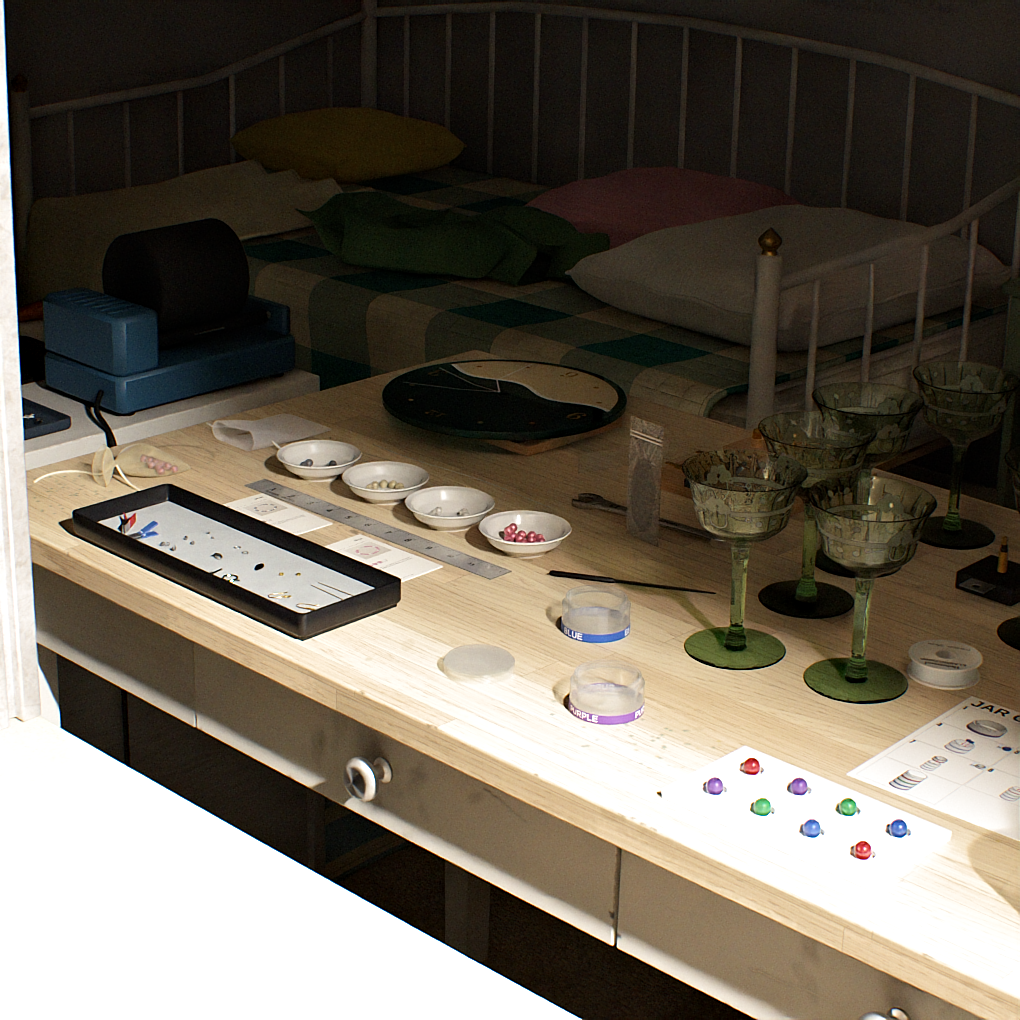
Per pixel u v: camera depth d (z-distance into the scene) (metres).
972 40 3.787
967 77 3.814
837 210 3.708
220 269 2.165
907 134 3.898
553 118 4.573
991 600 1.704
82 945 1.087
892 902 1.253
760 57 4.139
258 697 1.673
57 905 1.123
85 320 2.100
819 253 3.466
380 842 2.824
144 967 1.069
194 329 2.176
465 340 3.403
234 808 2.347
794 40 4.024
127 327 2.072
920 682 1.549
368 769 1.550
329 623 1.610
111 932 1.100
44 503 1.871
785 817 1.338
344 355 3.633
